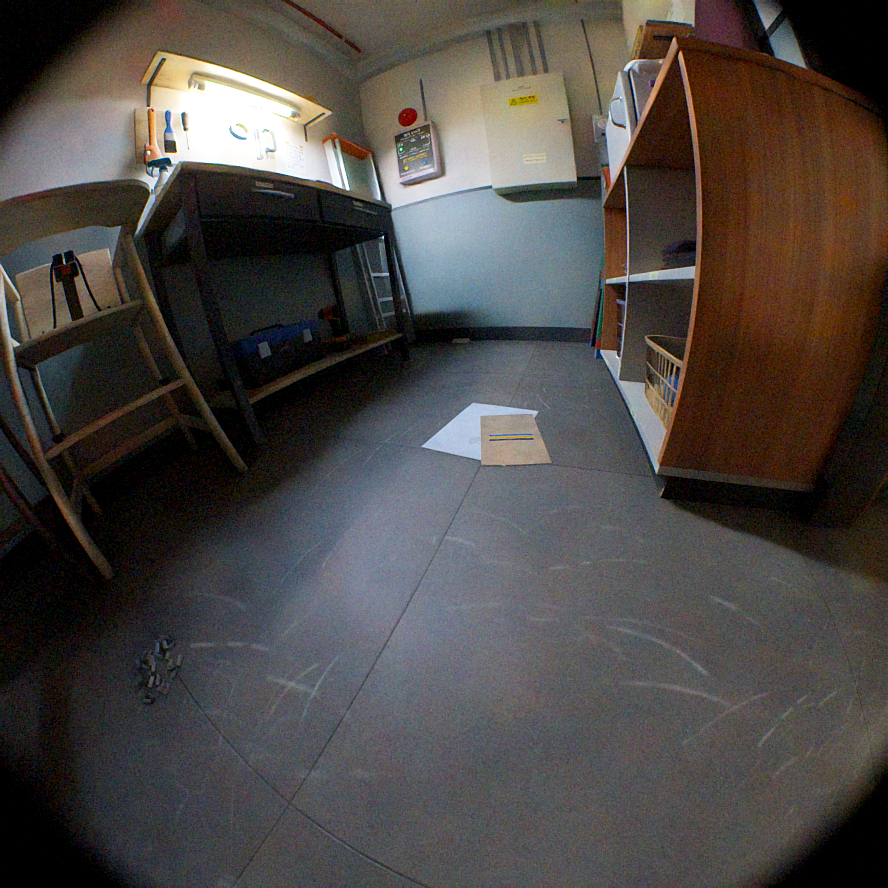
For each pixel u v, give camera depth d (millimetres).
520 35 652
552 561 372
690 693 172
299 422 959
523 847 93
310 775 154
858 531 202
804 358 210
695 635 225
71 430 456
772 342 231
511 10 529
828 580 181
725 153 143
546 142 1004
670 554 334
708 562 302
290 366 972
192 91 372
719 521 356
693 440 355
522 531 431
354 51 842
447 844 103
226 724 183
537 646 271
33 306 237
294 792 135
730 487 363
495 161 1163
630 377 753
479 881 69
